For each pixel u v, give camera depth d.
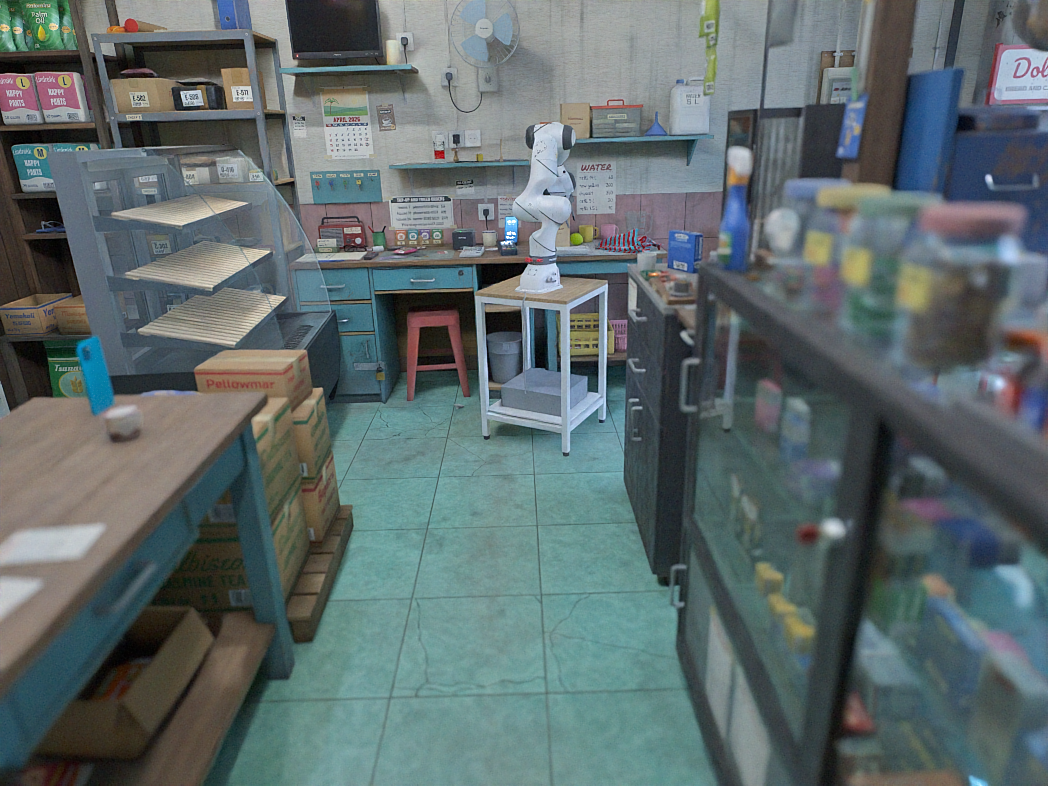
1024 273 1.061
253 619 1.788
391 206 3.842
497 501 2.692
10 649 0.835
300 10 3.377
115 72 3.598
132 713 1.354
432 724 1.686
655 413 2.005
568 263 3.475
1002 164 1.405
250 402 1.593
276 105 3.660
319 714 1.725
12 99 3.347
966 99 3.684
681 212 3.873
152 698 1.408
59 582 0.960
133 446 1.382
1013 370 0.609
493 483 2.830
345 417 3.536
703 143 3.747
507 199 3.836
